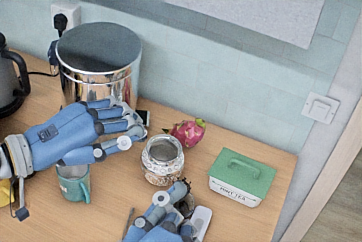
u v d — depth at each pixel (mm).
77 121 842
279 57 1051
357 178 2374
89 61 978
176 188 731
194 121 1162
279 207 1103
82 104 878
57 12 1182
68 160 831
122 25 1093
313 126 1157
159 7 1092
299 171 1291
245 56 1090
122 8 1139
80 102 880
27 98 1266
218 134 1256
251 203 1074
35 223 984
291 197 1383
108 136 1120
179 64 1193
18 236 952
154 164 1049
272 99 1145
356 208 2225
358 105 1037
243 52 1084
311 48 997
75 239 972
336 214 2187
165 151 1141
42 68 1365
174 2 685
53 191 1056
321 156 1216
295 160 1220
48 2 1225
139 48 1033
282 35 648
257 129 1237
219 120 1273
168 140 1085
